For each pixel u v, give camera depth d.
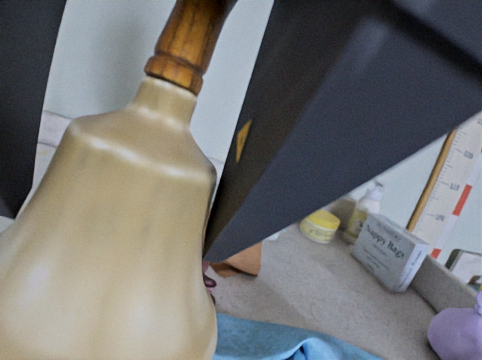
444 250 0.762
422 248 0.408
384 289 0.428
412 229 0.708
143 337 0.055
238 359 0.214
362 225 0.569
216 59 0.570
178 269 0.064
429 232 0.719
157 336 0.057
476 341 0.252
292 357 0.234
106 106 0.578
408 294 0.431
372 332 0.312
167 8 0.533
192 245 0.068
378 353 0.277
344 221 0.650
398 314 0.364
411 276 0.426
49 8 0.054
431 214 0.703
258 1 0.542
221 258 0.074
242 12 0.547
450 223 0.719
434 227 0.716
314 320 0.310
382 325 0.330
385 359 0.269
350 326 0.314
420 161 0.671
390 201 0.695
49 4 0.054
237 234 0.062
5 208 0.059
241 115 0.073
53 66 0.544
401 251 0.421
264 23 0.556
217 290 0.315
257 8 0.546
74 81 0.557
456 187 0.687
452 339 0.269
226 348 0.226
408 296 0.424
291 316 0.307
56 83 0.555
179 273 0.065
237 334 0.250
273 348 0.232
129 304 0.054
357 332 0.306
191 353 0.063
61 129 0.541
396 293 0.425
